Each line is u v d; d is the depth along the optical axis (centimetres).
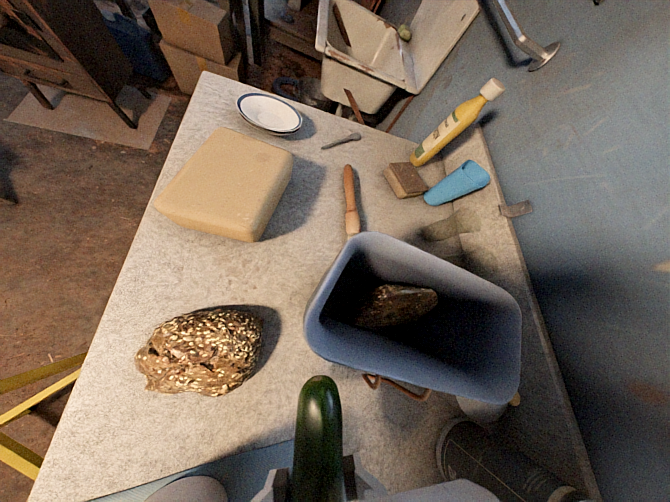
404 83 59.9
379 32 71.4
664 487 18.1
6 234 75.3
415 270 18.1
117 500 15.1
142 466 16.2
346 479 12.3
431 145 36.8
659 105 20.8
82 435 15.6
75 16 70.6
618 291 21.9
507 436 28.3
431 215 39.2
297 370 22.3
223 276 22.7
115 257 84.6
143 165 100.0
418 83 61.5
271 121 30.9
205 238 23.3
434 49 56.0
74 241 81.6
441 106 52.3
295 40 147.3
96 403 16.4
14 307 70.3
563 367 25.2
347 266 23.0
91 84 81.4
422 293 20.0
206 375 16.8
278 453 19.4
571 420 23.0
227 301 22.0
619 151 23.0
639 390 19.9
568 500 16.6
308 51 153.9
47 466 14.6
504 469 19.8
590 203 24.7
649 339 19.7
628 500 19.8
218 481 17.2
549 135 29.5
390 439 23.5
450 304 23.9
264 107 30.8
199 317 18.8
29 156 85.1
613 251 22.5
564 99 28.3
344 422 22.4
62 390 68.2
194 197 18.3
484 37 42.2
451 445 24.0
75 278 78.2
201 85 29.8
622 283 21.7
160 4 85.1
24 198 80.3
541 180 29.7
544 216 28.9
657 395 19.0
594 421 22.4
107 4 121.0
